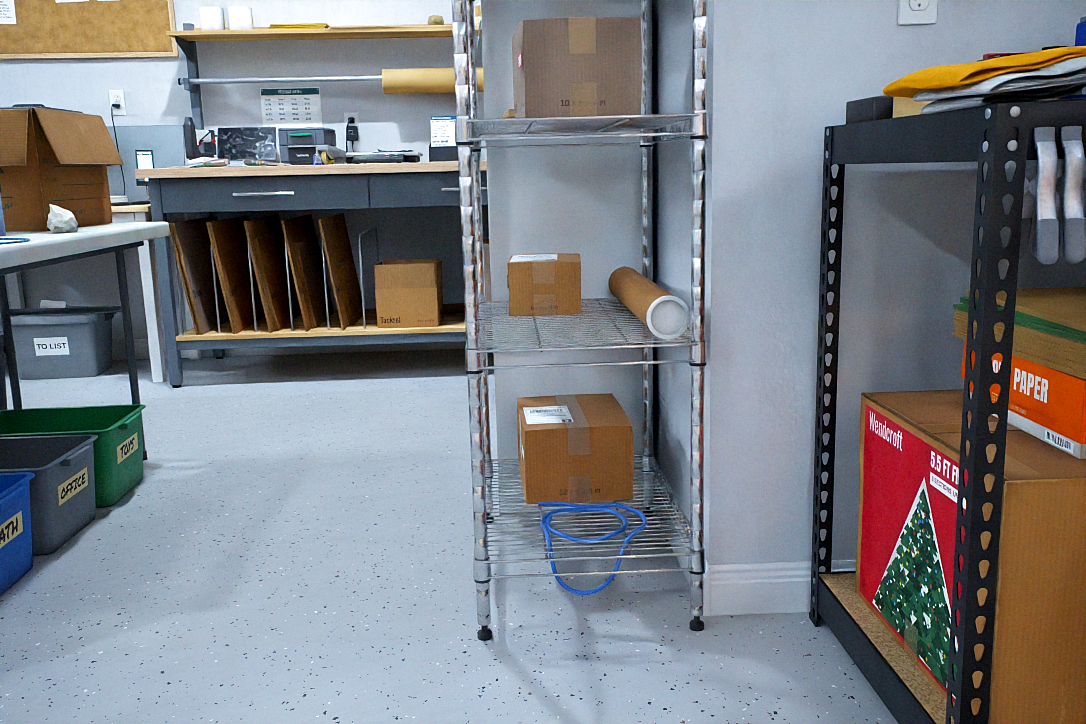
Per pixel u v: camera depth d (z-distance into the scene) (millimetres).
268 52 4604
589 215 2387
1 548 2116
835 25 1740
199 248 4306
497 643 1846
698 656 1778
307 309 4223
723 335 1841
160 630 1940
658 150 2370
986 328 1188
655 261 2473
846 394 1873
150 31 4552
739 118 1764
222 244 4167
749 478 1898
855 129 1591
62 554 2350
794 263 1820
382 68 4639
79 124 2805
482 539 1820
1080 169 1136
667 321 1809
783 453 1891
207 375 4409
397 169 3975
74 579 2201
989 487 1287
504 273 2406
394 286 4163
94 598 2098
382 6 4585
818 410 1819
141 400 3948
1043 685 1305
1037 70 1169
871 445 1695
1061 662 1299
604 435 2103
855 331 1850
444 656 1802
